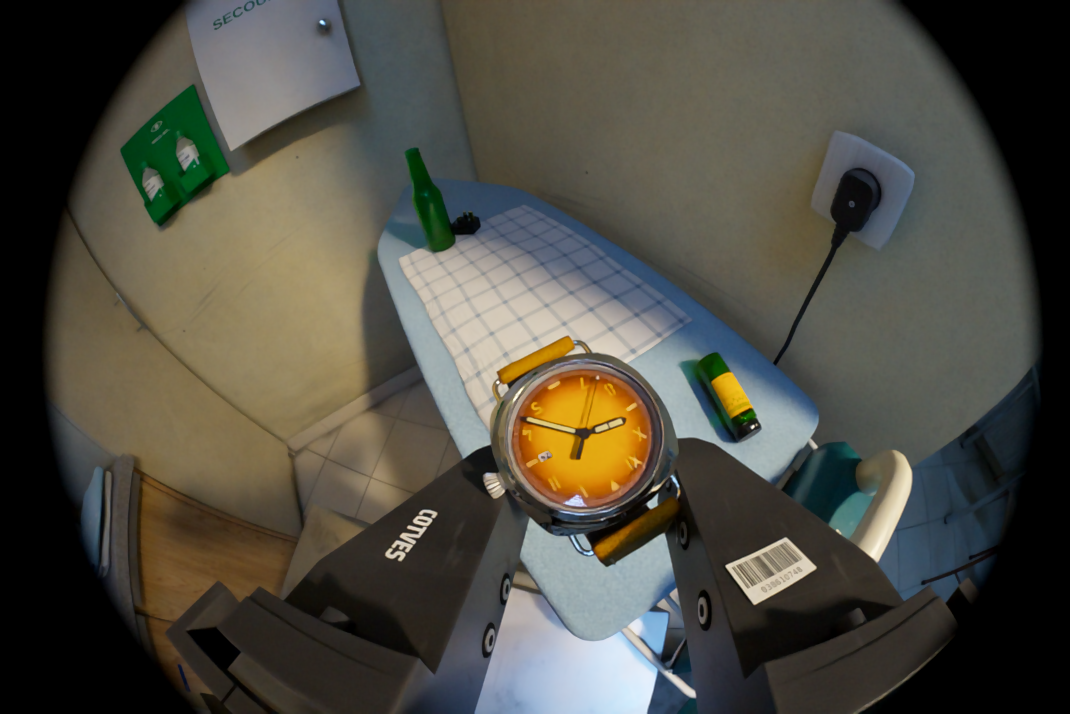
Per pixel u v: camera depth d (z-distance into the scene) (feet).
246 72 1.051
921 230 0.438
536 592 0.840
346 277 3.171
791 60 0.508
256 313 2.680
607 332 1.311
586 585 0.745
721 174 1.012
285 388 3.464
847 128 0.502
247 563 1.849
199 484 1.826
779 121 0.685
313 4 0.983
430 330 1.427
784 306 1.055
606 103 1.270
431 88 2.341
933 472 2.458
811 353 1.015
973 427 2.333
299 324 3.121
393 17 1.633
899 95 0.291
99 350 0.940
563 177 1.951
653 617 0.740
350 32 1.541
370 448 4.150
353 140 2.288
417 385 4.793
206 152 1.403
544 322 1.381
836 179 0.559
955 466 2.282
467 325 1.416
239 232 2.092
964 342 0.390
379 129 2.361
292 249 2.579
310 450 4.160
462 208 2.216
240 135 1.345
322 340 3.446
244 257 2.265
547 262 1.652
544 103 1.641
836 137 0.490
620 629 0.659
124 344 1.309
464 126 2.805
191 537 1.351
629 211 1.608
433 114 2.545
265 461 3.186
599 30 0.986
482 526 0.198
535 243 1.782
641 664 0.644
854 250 0.686
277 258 2.522
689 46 0.751
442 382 1.237
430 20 1.818
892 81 0.283
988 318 0.286
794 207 0.819
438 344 1.367
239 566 1.721
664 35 0.790
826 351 0.944
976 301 0.320
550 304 1.448
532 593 0.835
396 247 1.974
